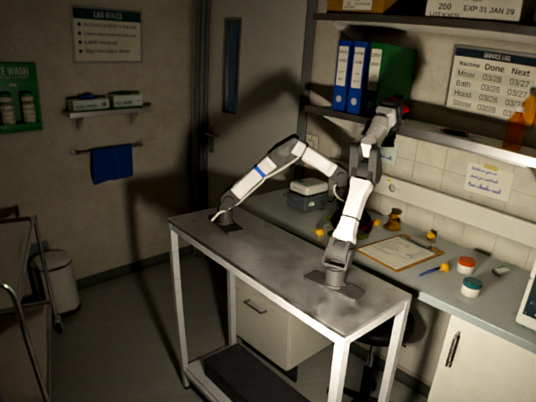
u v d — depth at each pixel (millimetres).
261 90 2494
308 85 2153
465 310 1334
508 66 1500
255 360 1958
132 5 2331
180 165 3034
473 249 1797
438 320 2012
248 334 2239
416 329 2113
